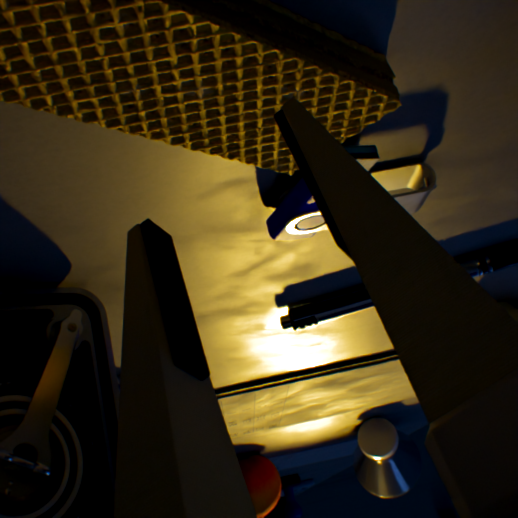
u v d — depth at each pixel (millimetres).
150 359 116
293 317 375
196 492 101
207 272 309
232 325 388
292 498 1382
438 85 211
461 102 223
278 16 162
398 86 207
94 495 258
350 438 1017
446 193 285
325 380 558
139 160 213
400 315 91
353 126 193
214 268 306
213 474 107
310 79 170
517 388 74
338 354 509
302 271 333
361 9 172
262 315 383
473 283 87
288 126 127
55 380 257
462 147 251
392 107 189
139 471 105
